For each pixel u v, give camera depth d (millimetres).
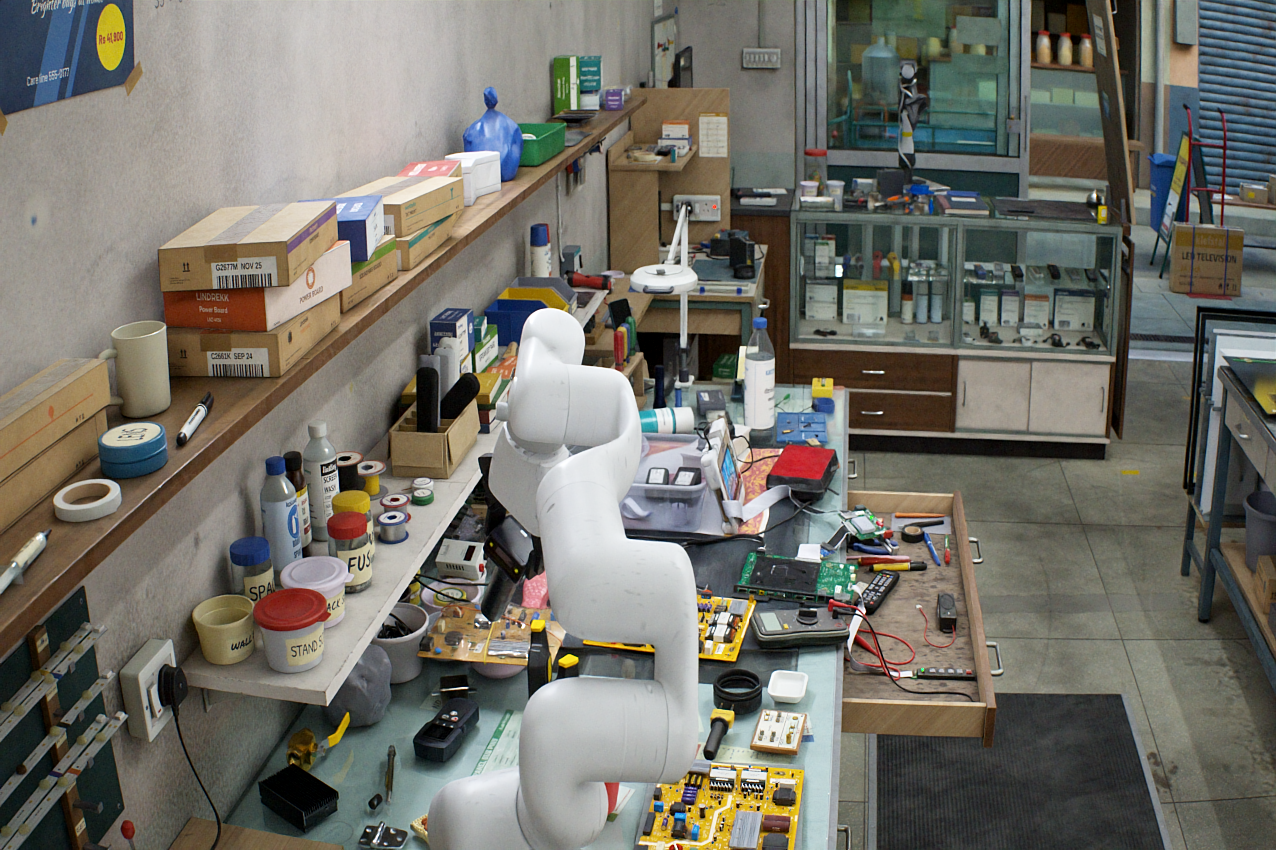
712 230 5504
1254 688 3725
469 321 2844
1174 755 3450
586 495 1268
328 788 1925
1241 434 3682
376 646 2176
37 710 1379
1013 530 4941
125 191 1587
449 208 2343
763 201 5580
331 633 1865
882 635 2605
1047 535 4885
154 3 1620
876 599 2703
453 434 2417
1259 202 8842
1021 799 3341
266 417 2067
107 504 1240
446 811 1315
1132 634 4128
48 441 1280
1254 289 8467
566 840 1213
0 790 1233
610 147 5059
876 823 3296
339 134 2333
